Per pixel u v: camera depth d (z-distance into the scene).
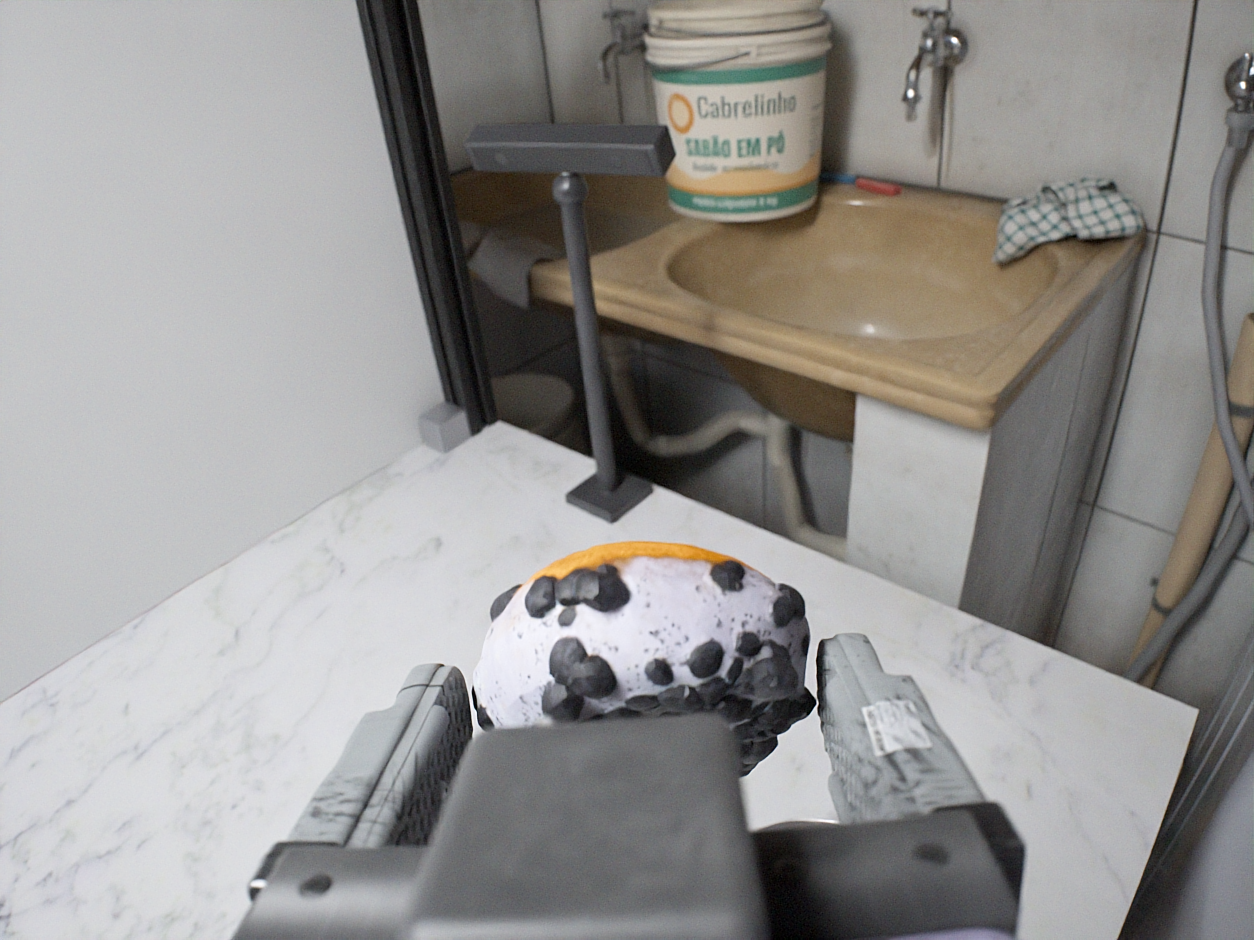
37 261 0.565
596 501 0.769
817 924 0.088
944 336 1.190
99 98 0.560
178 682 0.640
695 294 1.114
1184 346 1.040
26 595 0.628
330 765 0.561
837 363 0.791
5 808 0.542
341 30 0.687
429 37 1.418
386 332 0.829
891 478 0.842
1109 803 0.468
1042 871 0.440
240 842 0.513
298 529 0.800
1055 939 0.406
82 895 0.482
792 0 1.135
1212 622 1.180
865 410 0.825
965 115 1.110
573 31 1.532
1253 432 1.019
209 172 0.643
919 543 0.855
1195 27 0.852
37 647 0.646
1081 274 0.885
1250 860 0.594
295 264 0.730
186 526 0.725
